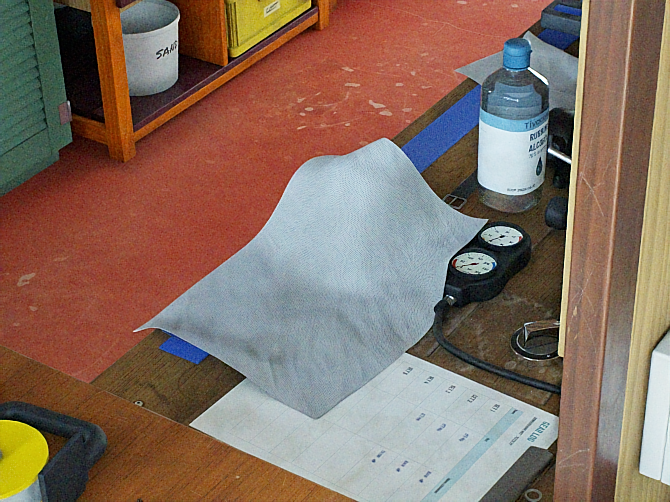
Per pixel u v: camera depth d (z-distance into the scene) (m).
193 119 3.656
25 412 1.230
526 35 2.067
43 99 3.325
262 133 3.589
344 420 1.441
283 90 3.768
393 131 3.580
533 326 1.511
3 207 3.343
